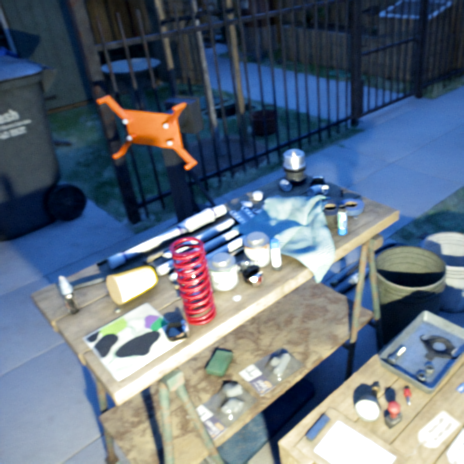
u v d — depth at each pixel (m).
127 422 1.521
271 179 3.592
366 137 4.200
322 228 1.446
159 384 1.131
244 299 1.251
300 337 1.793
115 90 2.758
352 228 1.517
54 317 1.235
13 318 2.404
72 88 5.376
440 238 2.354
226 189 3.519
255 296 1.259
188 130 2.450
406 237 2.837
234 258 1.292
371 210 1.607
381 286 1.933
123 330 1.174
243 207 1.620
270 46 3.431
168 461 1.238
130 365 1.075
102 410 1.590
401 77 5.654
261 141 4.308
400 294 1.890
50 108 5.287
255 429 1.741
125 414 1.547
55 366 2.111
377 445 1.196
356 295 1.650
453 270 2.113
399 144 4.021
